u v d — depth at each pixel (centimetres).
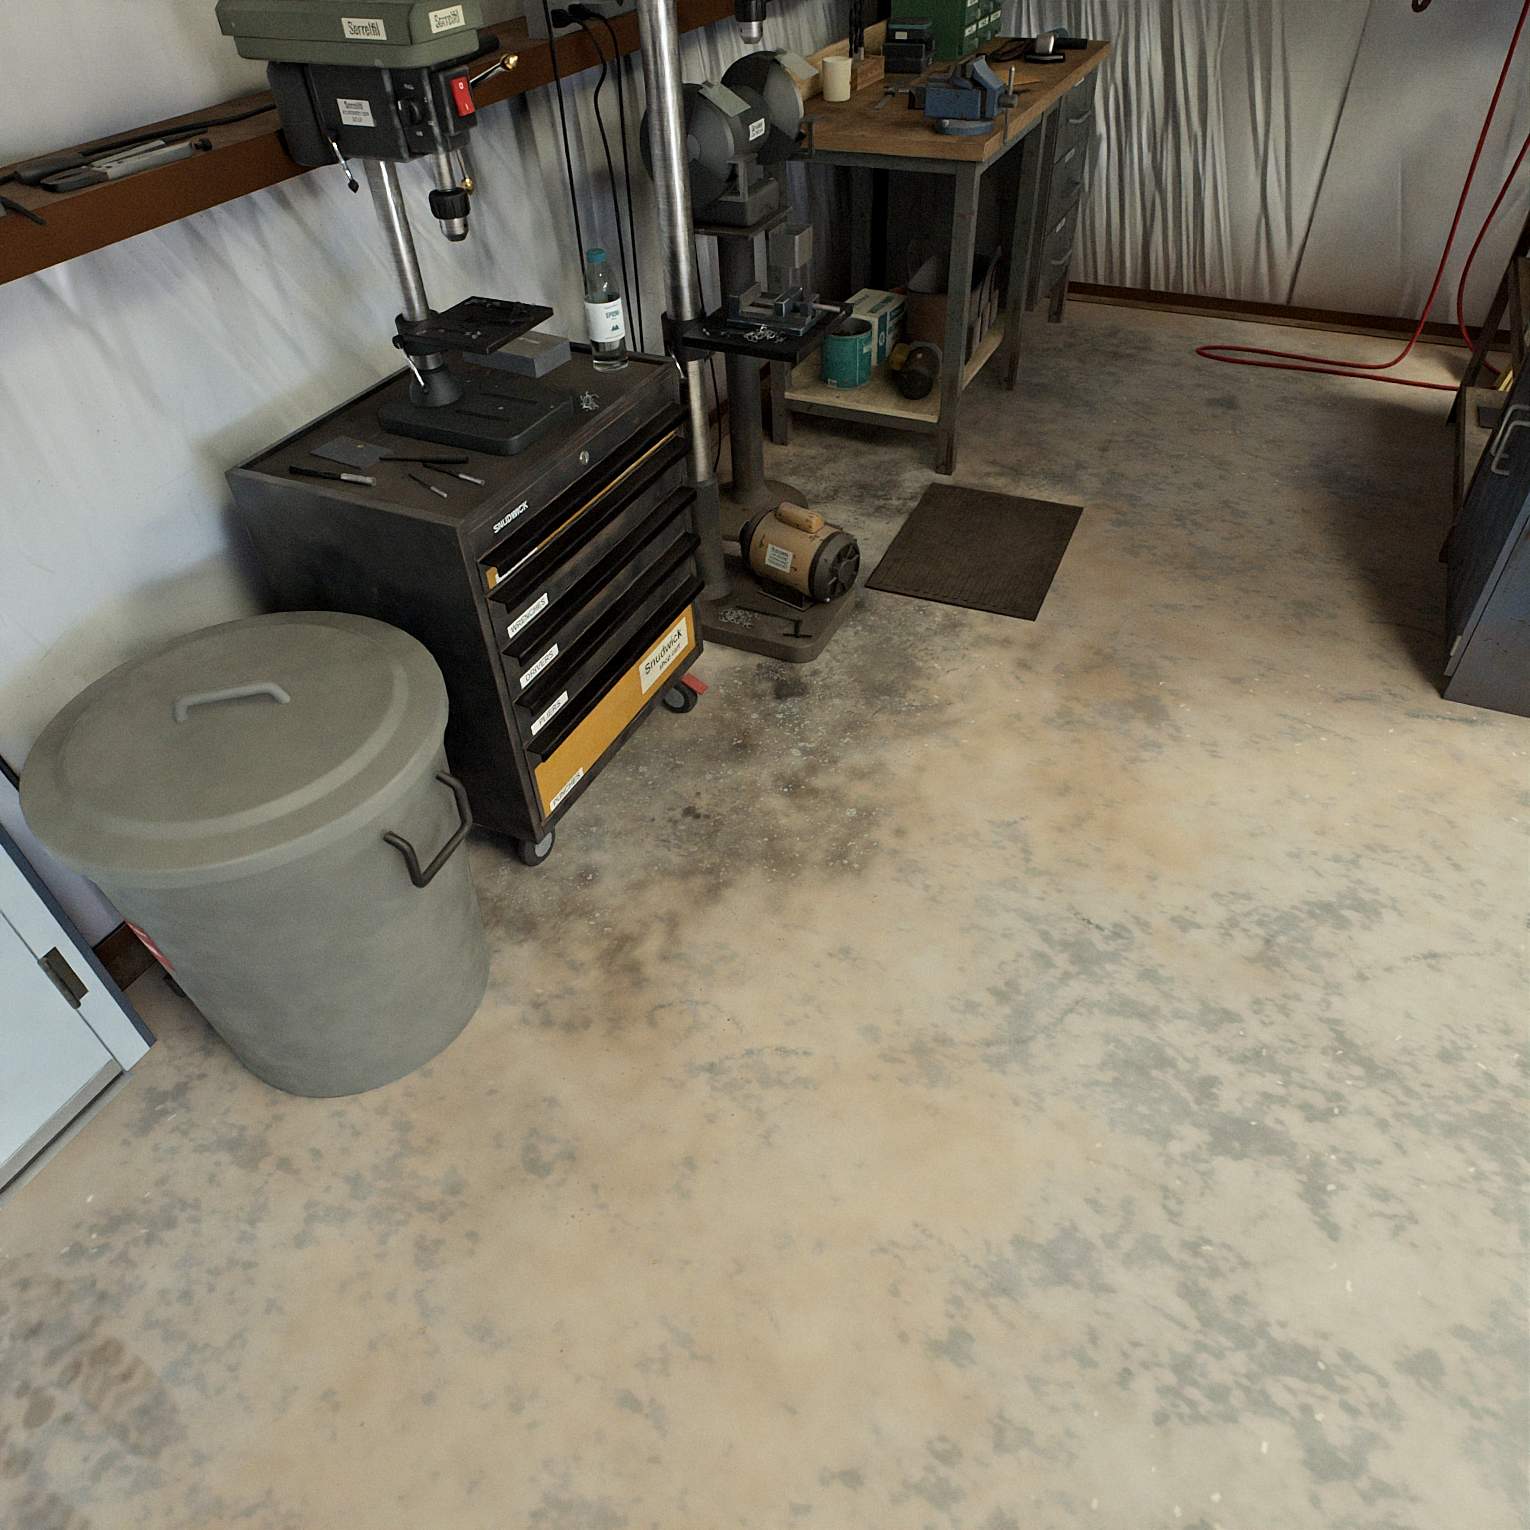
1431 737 237.3
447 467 175.0
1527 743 234.8
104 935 201.9
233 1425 145.2
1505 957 193.8
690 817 227.0
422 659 165.6
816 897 209.7
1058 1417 142.5
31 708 175.2
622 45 234.0
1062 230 380.4
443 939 173.9
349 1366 150.1
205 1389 148.6
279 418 203.0
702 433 251.9
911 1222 162.2
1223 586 283.0
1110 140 400.5
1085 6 378.9
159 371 179.7
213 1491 139.6
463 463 174.7
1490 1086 175.3
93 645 182.2
